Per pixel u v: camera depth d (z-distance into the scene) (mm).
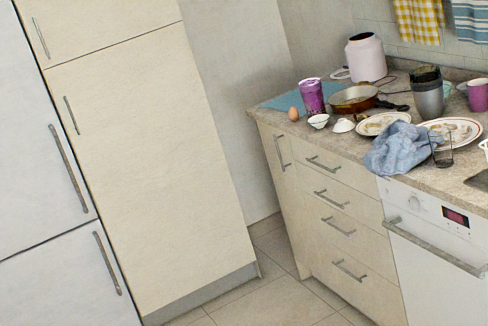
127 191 2997
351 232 2537
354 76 2886
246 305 3268
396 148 2082
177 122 3015
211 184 3165
